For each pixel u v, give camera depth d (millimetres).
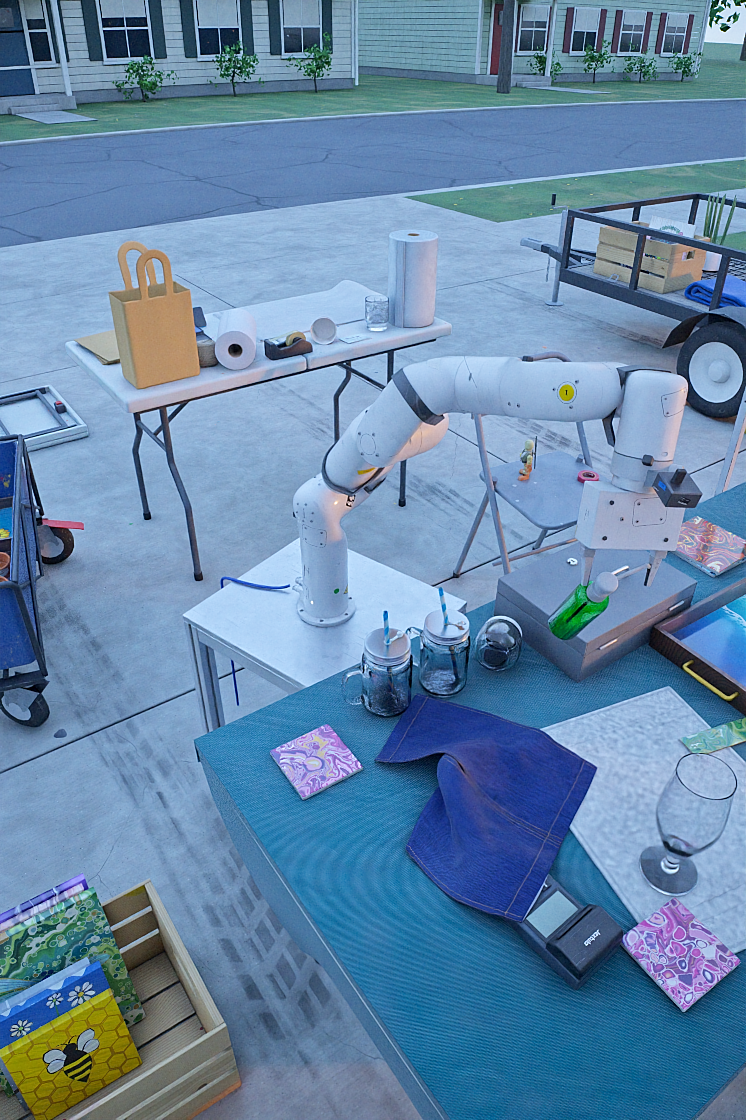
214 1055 1314
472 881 961
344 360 2593
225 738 1184
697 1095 782
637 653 1347
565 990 874
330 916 949
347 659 1531
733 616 1416
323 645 1564
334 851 1025
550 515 2257
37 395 3944
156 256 2116
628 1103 777
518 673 1305
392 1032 837
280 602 1677
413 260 2599
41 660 2028
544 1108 774
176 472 2571
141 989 1576
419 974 890
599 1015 851
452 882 981
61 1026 1332
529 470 2390
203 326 2736
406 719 1215
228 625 1613
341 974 947
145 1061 1462
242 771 1133
